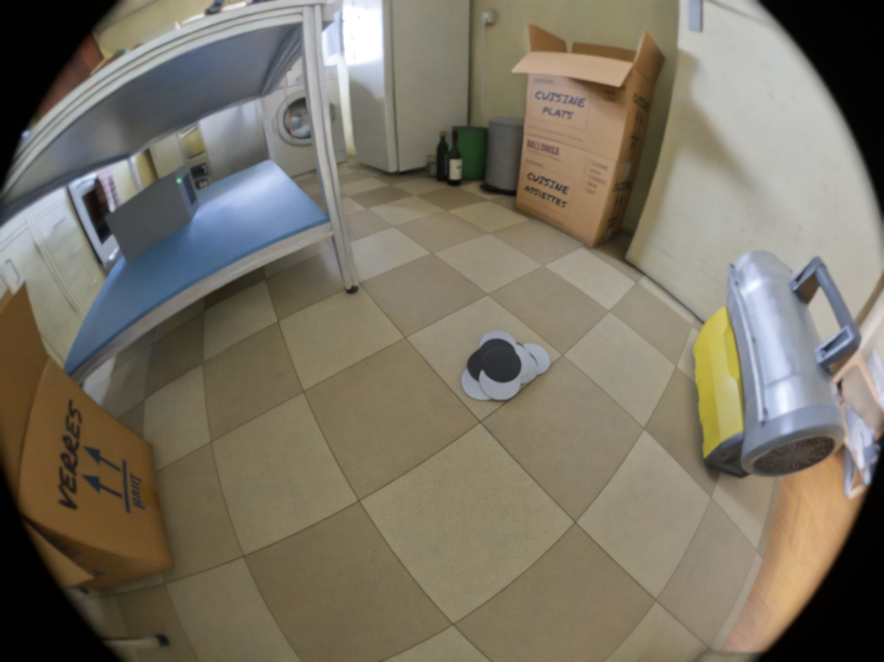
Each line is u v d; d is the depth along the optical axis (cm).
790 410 15.7
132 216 49.5
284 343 60.2
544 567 29.4
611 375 53.5
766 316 26.5
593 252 89.7
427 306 68.5
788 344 19.9
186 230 63.9
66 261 36.9
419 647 21.0
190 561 23.4
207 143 118.2
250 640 16.5
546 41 61.5
